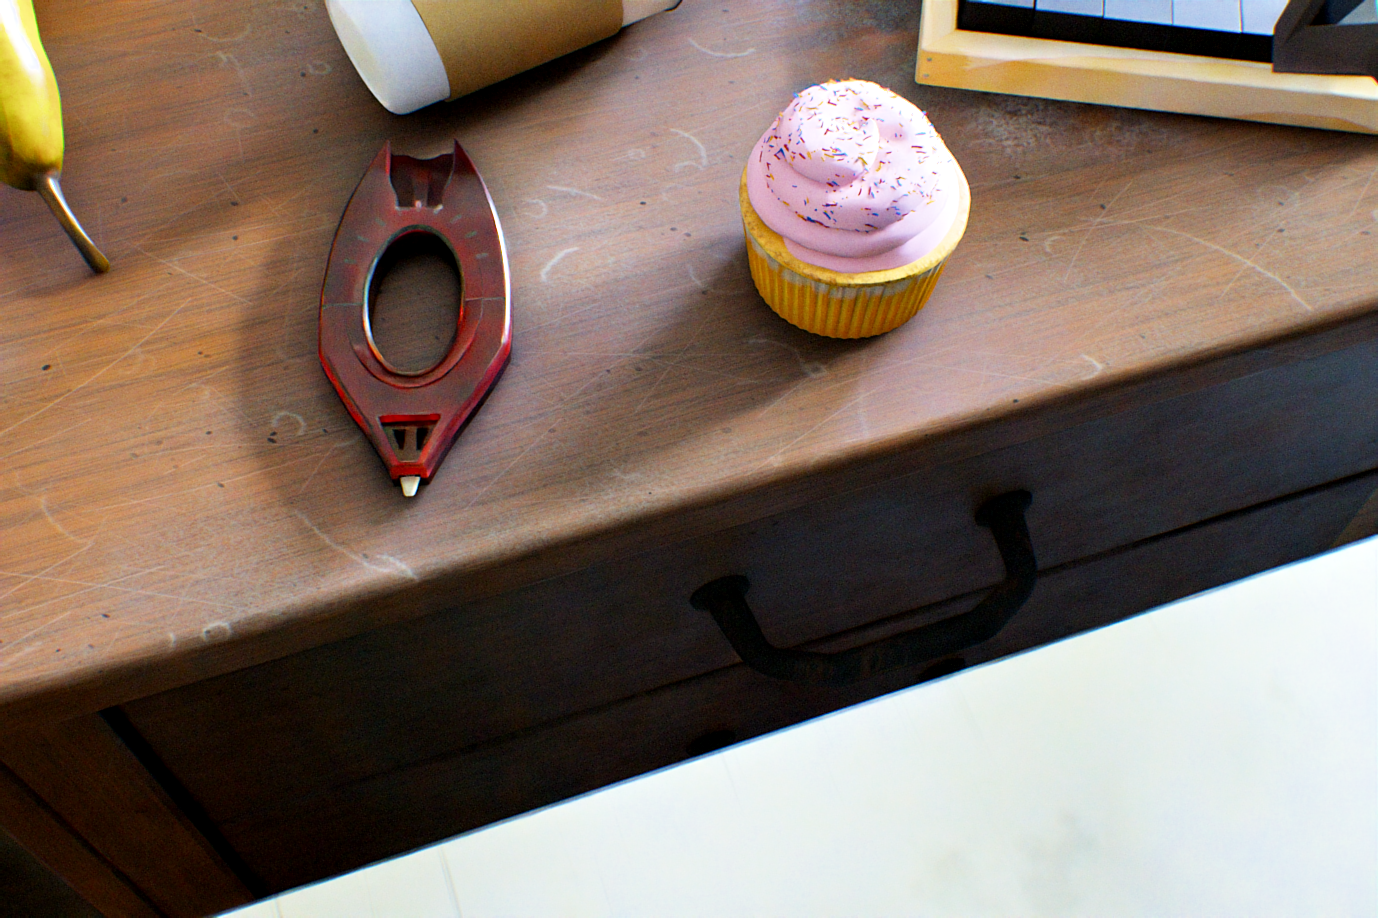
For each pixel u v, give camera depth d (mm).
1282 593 418
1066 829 384
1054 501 511
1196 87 469
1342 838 383
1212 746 395
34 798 449
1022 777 391
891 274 408
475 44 450
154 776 466
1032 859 380
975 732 397
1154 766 392
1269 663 407
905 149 405
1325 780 390
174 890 543
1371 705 401
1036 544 537
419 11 441
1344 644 410
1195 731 397
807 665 468
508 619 455
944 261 418
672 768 393
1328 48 307
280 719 463
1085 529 540
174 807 487
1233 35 463
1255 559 625
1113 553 570
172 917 565
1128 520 546
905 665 472
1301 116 472
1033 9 473
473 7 444
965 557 527
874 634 560
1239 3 468
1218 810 386
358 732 488
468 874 379
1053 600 590
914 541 502
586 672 506
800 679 469
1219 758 393
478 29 448
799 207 403
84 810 465
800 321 433
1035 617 599
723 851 382
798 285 416
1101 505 526
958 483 476
